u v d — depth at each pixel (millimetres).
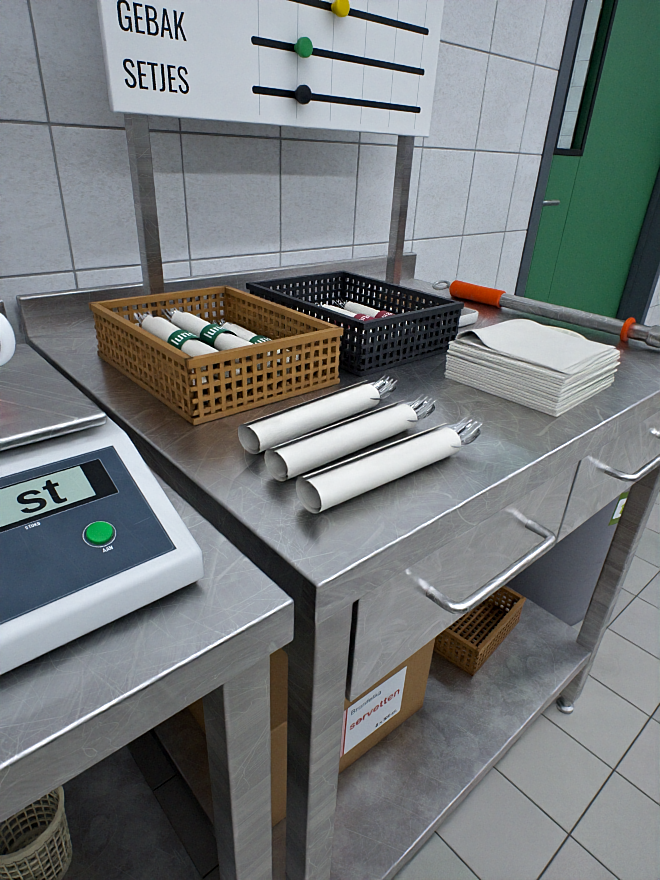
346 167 1134
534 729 1287
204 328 718
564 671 1168
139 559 354
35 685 309
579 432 632
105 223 868
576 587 1483
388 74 952
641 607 1658
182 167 917
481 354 716
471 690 1115
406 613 527
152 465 576
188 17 713
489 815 1115
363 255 1258
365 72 920
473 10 1198
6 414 400
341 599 417
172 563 360
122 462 401
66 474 380
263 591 383
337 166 1118
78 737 294
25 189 781
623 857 1059
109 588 336
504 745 1015
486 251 1564
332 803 583
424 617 558
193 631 349
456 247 1468
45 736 284
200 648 337
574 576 1459
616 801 1151
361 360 791
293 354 656
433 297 872
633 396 737
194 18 719
